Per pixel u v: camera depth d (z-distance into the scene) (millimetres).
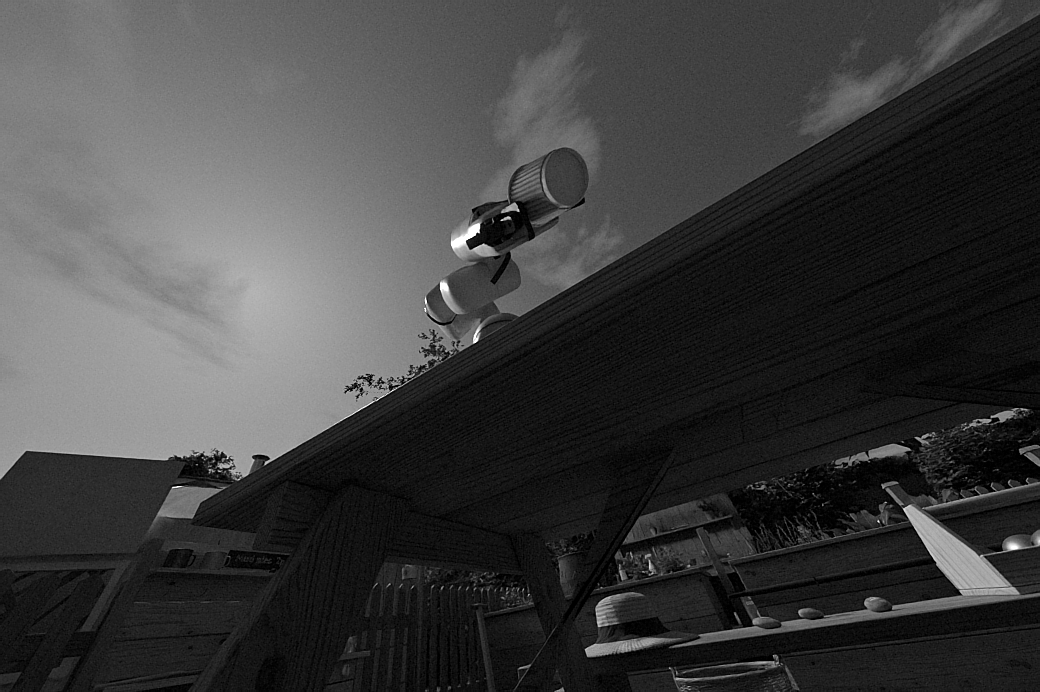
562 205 289
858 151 187
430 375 312
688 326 276
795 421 464
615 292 238
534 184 290
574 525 754
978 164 198
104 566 2212
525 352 273
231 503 418
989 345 372
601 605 893
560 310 258
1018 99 173
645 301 247
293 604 308
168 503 3077
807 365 351
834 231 222
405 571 2459
